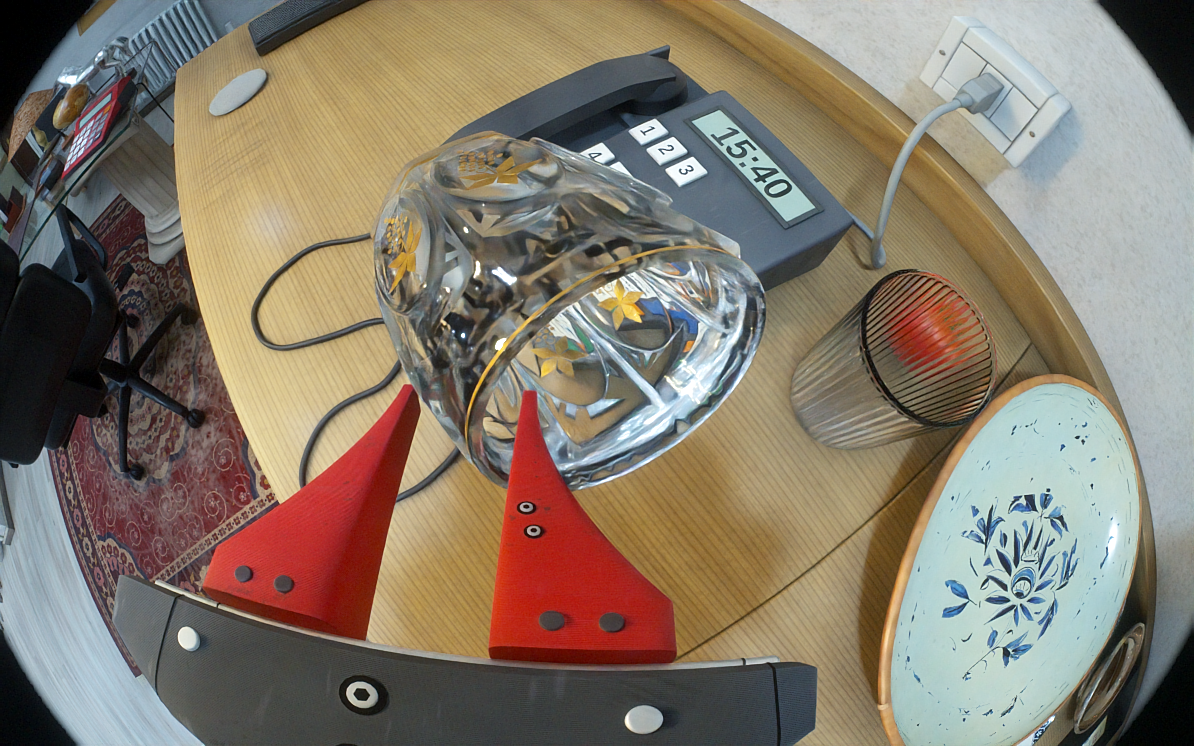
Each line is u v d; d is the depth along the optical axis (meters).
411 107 0.390
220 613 0.071
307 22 0.431
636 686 0.073
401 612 0.285
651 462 0.312
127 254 1.384
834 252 0.351
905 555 0.233
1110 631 0.198
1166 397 0.203
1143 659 0.177
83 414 0.754
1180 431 0.187
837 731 0.259
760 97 0.394
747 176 0.296
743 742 0.064
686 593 0.291
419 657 0.075
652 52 0.326
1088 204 0.220
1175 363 0.182
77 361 0.734
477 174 0.139
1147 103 0.079
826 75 0.352
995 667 0.252
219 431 1.207
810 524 0.301
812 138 0.382
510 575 0.097
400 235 0.148
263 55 0.439
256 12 1.631
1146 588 0.218
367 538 0.110
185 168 0.387
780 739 0.064
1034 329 0.325
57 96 0.722
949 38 0.205
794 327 0.335
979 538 0.282
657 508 0.305
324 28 0.446
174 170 1.174
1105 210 0.204
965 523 0.284
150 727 0.870
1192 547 0.147
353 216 0.358
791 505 0.304
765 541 0.299
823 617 0.284
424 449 0.313
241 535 0.094
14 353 0.436
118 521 1.114
